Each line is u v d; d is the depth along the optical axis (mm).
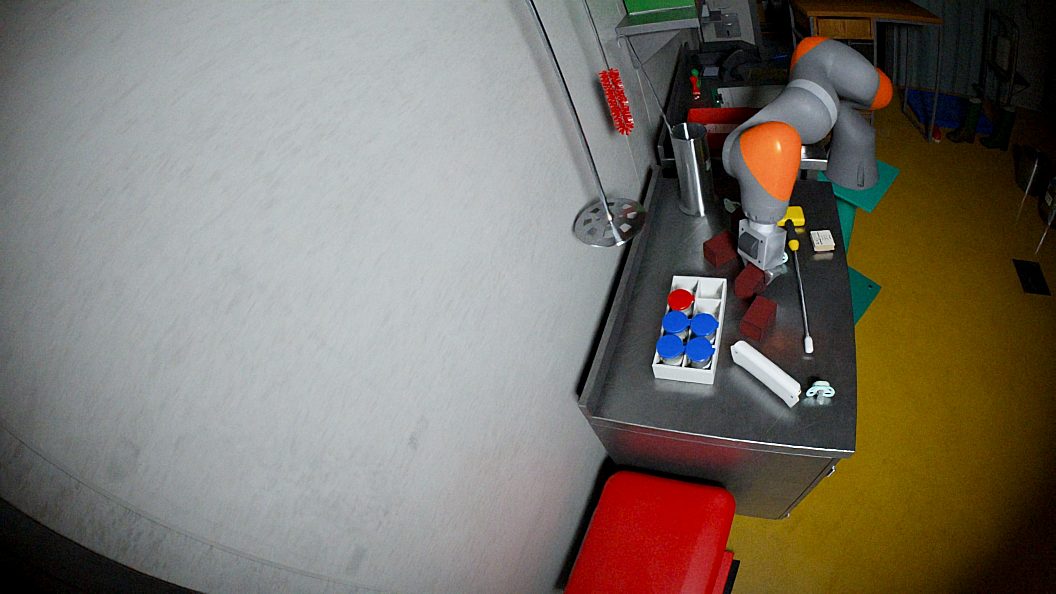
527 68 667
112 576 161
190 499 249
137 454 212
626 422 793
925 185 1773
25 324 134
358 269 417
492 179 610
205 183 264
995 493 760
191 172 251
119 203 200
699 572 728
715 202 1076
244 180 296
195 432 263
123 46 169
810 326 756
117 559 172
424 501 518
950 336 1248
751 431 679
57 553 121
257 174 306
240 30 257
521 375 721
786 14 3835
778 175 659
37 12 86
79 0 117
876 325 1479
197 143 251
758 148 656
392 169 444
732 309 862
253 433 313
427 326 515
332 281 390
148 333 230
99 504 172
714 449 749
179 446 248
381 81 411
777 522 1198
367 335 433
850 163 1104
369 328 435
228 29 247
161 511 222
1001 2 1164
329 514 384
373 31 387
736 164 717
